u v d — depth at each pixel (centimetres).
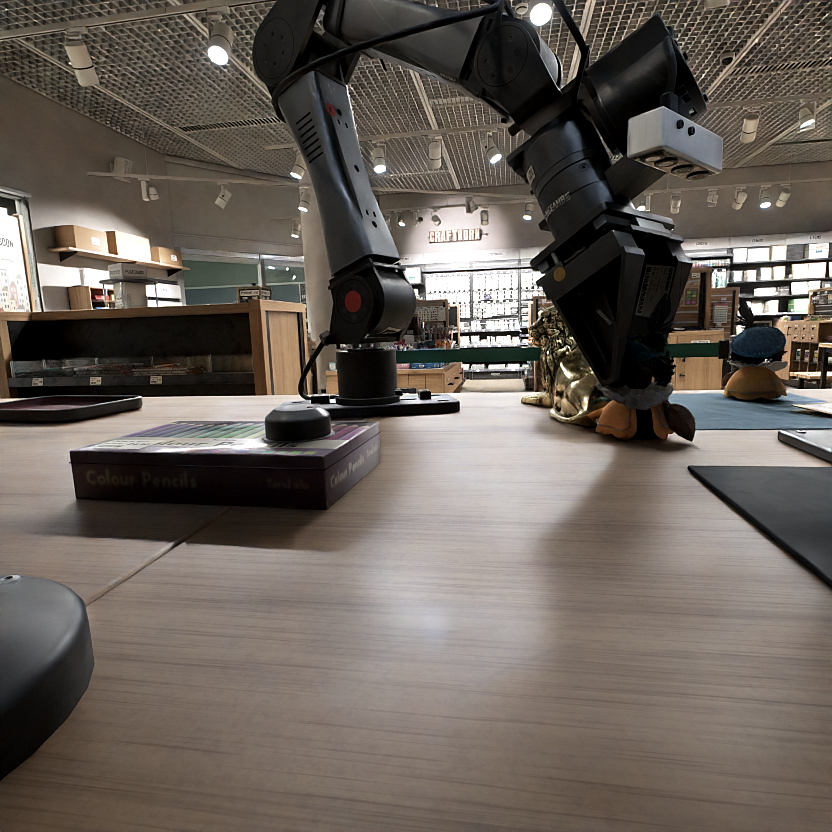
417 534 23.4
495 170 899.2
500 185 999.7
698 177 39.8
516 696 13.0
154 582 19.7
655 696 12.9
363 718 12.5
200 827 9.9
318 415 30.6
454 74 45.1
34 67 508.6
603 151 41.6
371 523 24.9
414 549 21.9
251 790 10.6
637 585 18.3
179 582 19.6
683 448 37.3
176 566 21.0
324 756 11.4
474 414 54.5
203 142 729.2
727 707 12.4
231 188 837.4
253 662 14.7
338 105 55.1
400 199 1033.6
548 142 41.8
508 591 18.2
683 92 38.0
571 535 22.8
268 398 73.2
